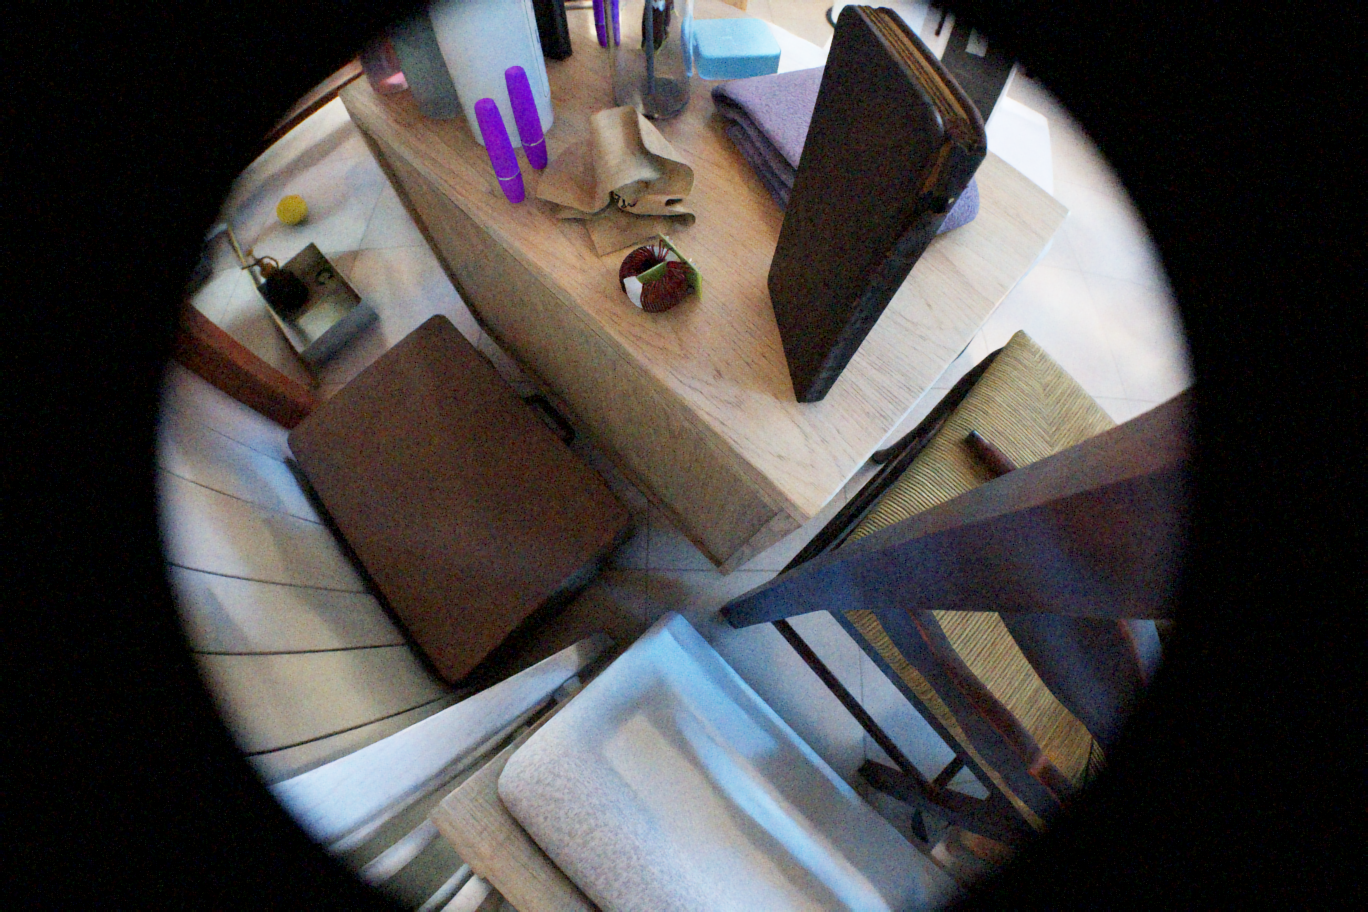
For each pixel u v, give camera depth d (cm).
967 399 48.7
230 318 104.9
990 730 27.0
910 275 35.7
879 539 27.0
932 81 14.6
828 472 30.3
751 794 40.6
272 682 37.6
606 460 93.5
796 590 48.5
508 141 32.3
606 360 43.9
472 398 77.2
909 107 14.4
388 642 62.4
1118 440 9.9
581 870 24.7
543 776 26.0
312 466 73.0
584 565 69.2
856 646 82.7
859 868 43.5
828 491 29.9
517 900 22.2
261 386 75.4
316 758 35.4
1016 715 37.6
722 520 54.4
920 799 57.8
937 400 98.8
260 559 49.7
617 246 35.7
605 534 70.2
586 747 27.9
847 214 20.6
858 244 20.1
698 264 35.6
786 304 31.1
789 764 57.4
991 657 39.3
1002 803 40.0
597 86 43.1
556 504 71.6
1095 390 100.7
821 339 26.0
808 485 30.0
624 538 77.4
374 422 75.6
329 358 100.4
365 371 78.8
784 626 63.1
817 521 90.1
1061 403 47.6
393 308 105.0
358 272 108.7
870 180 18.0
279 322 96.5
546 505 71.5
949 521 17.5
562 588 69.4
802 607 50.1
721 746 45.2
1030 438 46.3
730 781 39.6
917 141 14.5
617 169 32.6
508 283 52.2
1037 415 47.2
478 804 25.8
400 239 112.0
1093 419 47.2
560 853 25.1
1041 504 11.2
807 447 30.9
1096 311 108.5
